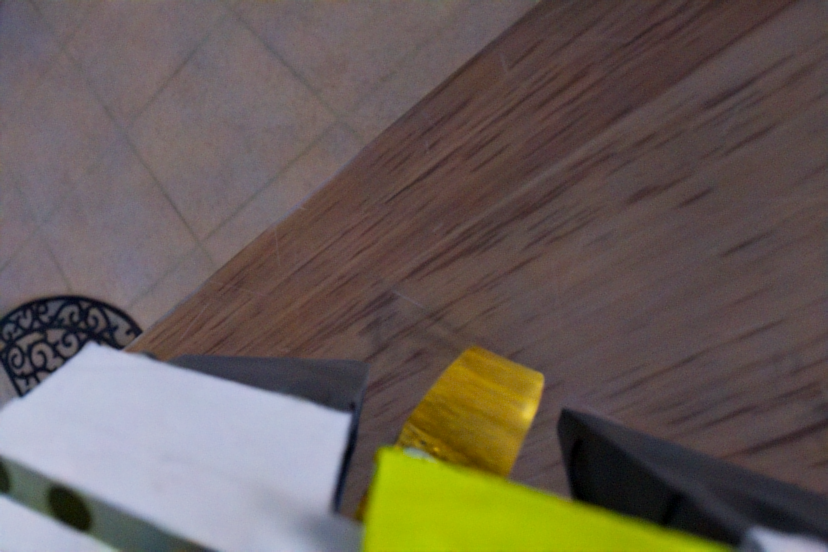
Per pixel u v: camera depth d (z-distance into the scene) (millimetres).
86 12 1288
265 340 164
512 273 125
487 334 128
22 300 1353
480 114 132
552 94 124
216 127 1026
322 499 57
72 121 1288
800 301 99
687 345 107
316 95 903
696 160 109
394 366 140
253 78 983
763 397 101
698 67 110
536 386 101
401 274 141
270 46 966
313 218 157
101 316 1177
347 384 98
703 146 108
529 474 121
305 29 925
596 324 116
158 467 62
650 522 71
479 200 131
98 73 1244
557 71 123
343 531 52
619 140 116
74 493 60
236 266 172
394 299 141
